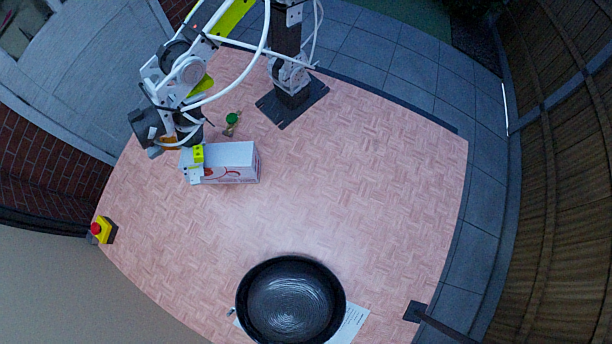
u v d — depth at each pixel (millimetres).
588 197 415
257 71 691
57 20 421
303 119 628
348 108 638
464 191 1256
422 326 990
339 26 1750
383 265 498
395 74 1563
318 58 1612
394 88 1518
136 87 1180
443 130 614
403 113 633
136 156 605
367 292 477
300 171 580
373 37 1706
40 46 399
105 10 661
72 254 357
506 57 1555
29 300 120
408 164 580
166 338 347
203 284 488
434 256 496
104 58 835
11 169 418
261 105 644
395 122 623
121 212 546
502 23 1616
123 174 586
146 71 264
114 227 509
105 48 807
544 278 559
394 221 532
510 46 1468
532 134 1071
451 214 530
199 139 411
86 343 168
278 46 424
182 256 510
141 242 519
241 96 659
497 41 1749
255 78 681
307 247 519
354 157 589
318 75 680
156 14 999
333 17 1801
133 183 576
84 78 763
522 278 753
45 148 636
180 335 390
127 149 614
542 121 936
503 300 818
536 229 808
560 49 669
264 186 569
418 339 962
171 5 1067
